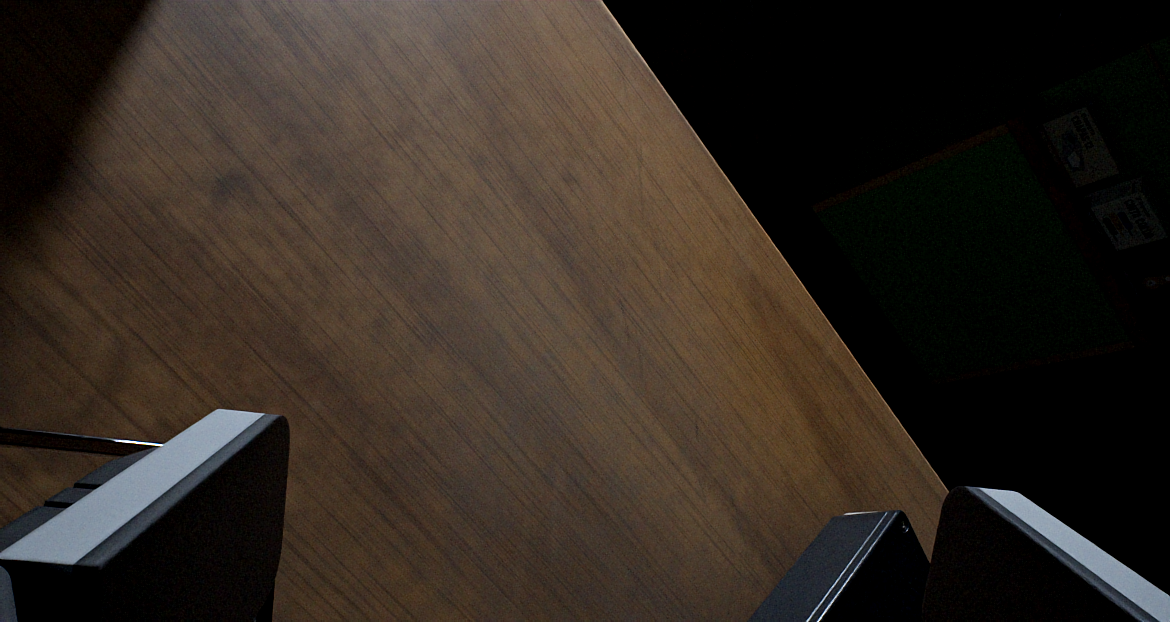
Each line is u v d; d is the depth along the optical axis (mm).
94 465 156
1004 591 82
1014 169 1548
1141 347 1634
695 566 248
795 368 306
